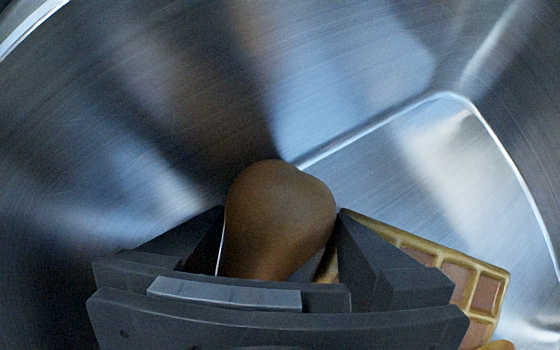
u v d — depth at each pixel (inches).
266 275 5.47
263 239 5.12
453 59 6.94
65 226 3.85
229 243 5.61
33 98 2.05
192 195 6.27
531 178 6.94
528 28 4.55
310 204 5.17
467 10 4.76
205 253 4.58
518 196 7.27
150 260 3.16
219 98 3.93
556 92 4.70
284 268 5.51
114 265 2.64
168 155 4.46
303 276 7.04
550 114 5.26
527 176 7.11
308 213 5.12
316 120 6.23
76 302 3.86
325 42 3.95
